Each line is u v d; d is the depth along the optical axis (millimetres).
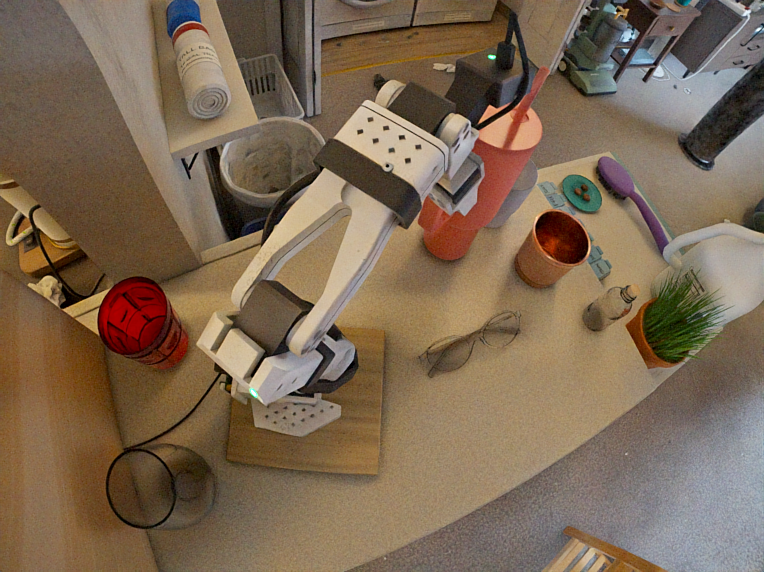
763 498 1336
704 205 1994
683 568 1196
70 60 207
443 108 209
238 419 416
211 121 522
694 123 2349
